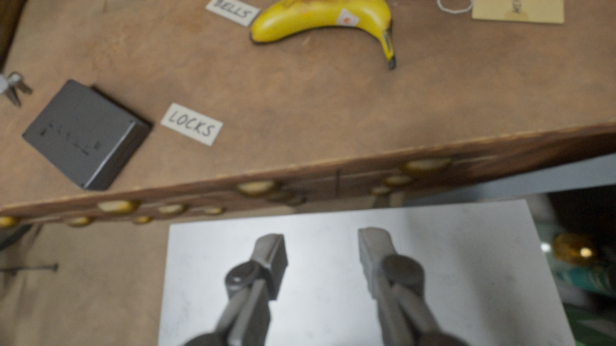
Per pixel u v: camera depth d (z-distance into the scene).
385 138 0.223
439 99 0.225
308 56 0.265
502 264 0.228
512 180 0.392
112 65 0.314
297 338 0.239
